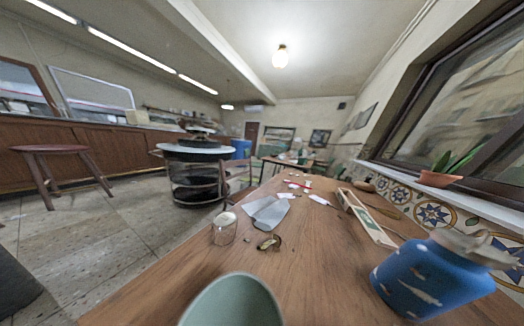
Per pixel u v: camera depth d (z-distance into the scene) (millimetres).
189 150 877
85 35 1885
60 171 1225
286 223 364
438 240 158
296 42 1579
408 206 543
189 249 251
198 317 149
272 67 2179
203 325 147
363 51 1604
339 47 1583
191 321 142
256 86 2656
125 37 1832
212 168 1626
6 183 1022
